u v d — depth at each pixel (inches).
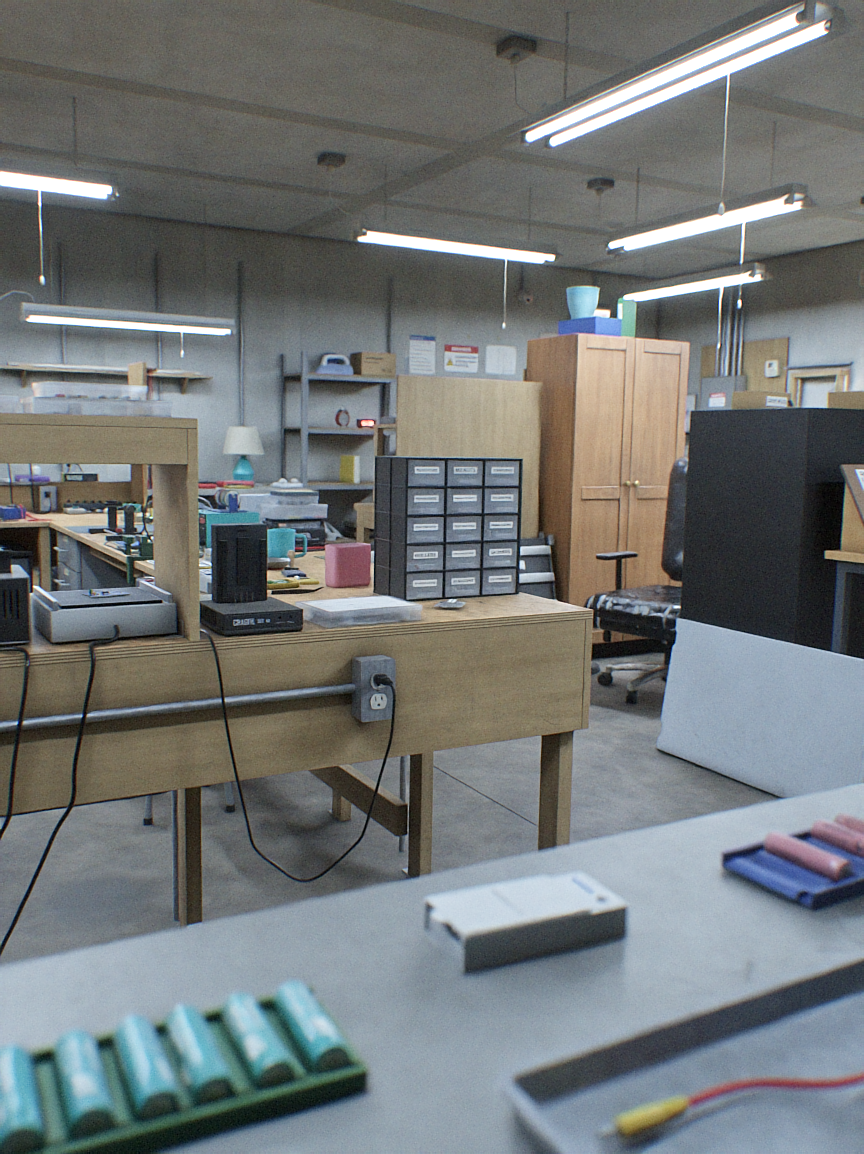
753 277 245.71
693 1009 20.67
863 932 25.80
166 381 267.81
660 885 28.34
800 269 291.77
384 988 22.74
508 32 140.07
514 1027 21.31
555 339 221.65
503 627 81.64
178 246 265.16
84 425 64.38
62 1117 17.77
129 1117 17.75
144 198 240.86
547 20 135.98
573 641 85.22
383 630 76.41
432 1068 19.87
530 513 226.44
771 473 144.95
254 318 277.13
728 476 152.13
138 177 221.58
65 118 181.56
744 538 149.94
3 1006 21.78
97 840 121.78
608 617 191.30
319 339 286.82
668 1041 20.15
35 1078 18.84
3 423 62.11
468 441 216.56
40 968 23.35
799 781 137.83
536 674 83.78
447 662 79.49
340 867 115.24
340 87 163.02
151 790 69.32
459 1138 17.89
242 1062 19.67
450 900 25.04
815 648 145.07
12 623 66.47
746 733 146.54
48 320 233.48
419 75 157.08
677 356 228.89
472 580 91.40
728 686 150.34
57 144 197.78
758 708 145.11
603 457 222.30
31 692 64.79
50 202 246.84
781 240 276.34
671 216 196.94
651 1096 19.01
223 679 70.84
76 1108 17.31
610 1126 17.60
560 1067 18.90
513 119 177.48
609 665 204.51
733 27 106.76
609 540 225.85
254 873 113.26
